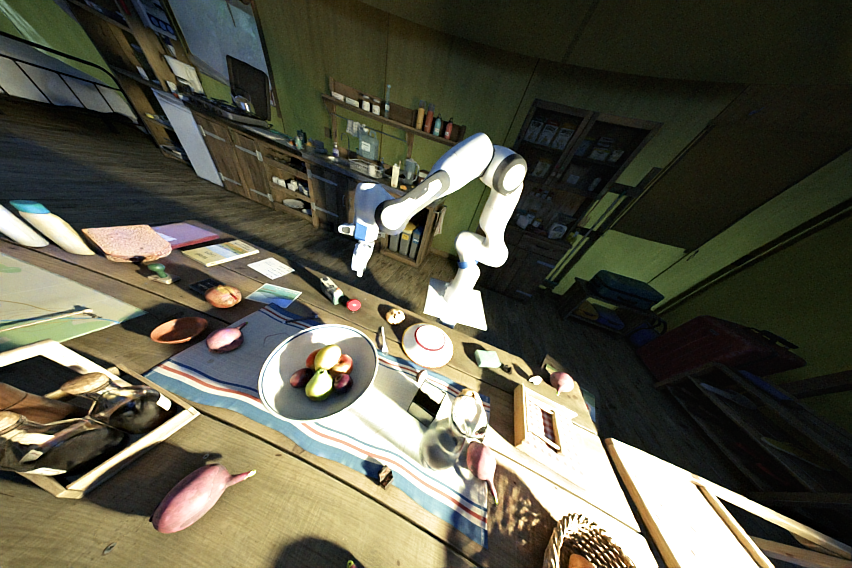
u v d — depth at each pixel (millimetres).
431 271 2786
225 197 2884
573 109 1798
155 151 3380
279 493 428
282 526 402
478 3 1735
